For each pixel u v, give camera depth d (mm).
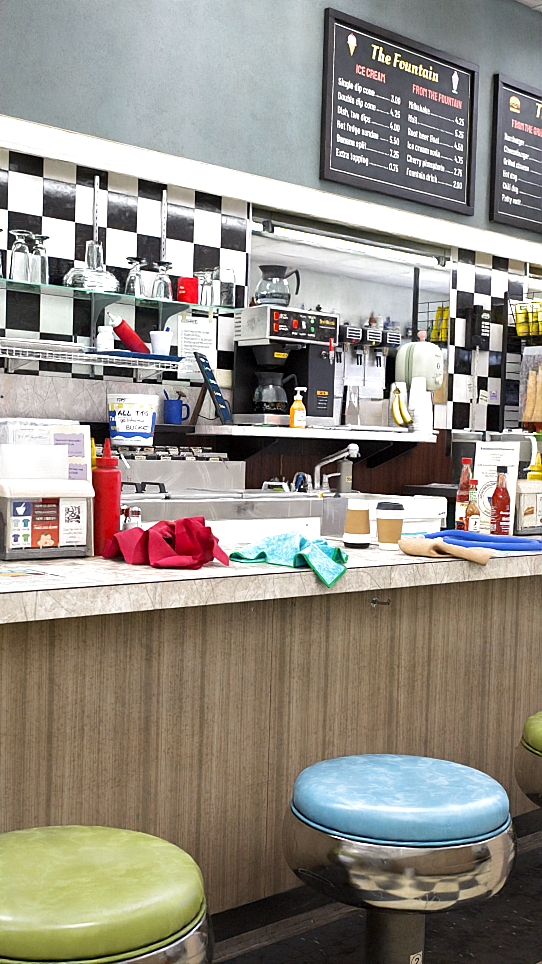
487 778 1979
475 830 1810
